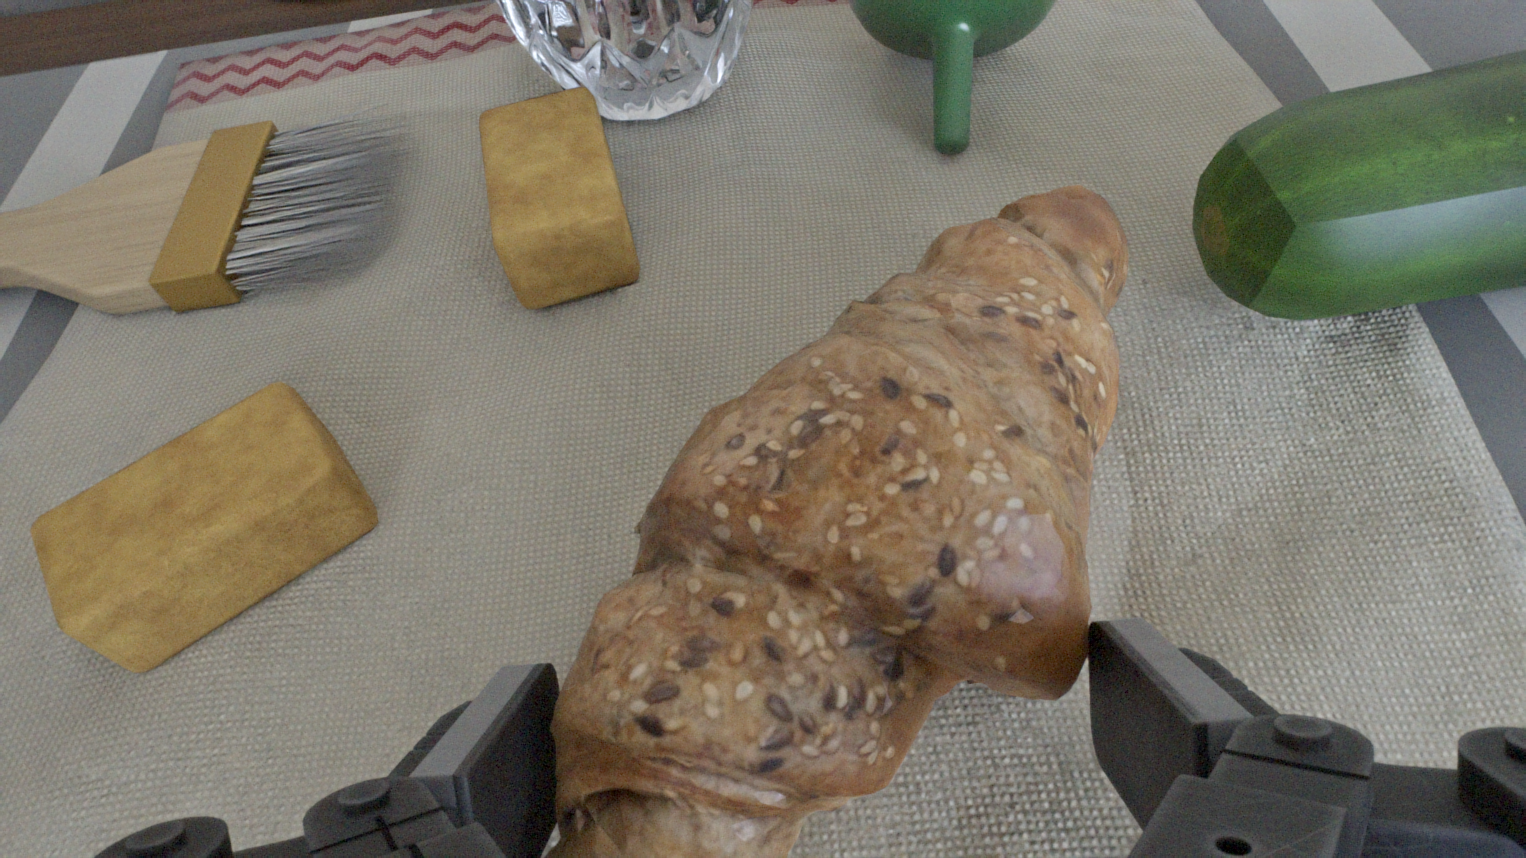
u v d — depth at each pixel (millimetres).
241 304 221
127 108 283
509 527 177
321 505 163
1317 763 85
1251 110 222
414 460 188
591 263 199
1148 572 158
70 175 265
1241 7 252
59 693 165
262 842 147
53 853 147
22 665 170
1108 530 163
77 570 152
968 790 140
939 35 221
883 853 136
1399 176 150
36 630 174
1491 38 234
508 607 167
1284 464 166
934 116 221
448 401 197
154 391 207
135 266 216
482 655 162
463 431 190
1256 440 170
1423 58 232
